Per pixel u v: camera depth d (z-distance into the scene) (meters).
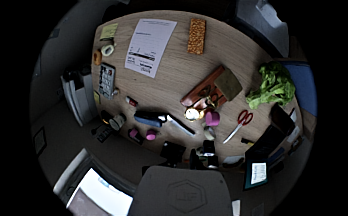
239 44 0.137
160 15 0.144
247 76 0.175
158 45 0.204
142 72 0.263
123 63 0.261
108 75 0.284
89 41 0.493
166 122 0.344
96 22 0.348
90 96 0.421
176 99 0.282
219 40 0.154
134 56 0.237
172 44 0.196
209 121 0.230
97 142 0.413
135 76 0.277
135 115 0.332
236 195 0.268
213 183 0.058
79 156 0.262
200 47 0.171
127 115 0.396
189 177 0.071
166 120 0.331
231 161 0.380
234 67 0.179
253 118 0.227
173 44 0.195
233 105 0.234
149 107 0.330
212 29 0.141
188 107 0.209
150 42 0.202
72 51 0.321
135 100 0.332
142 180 0.062
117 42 0.216
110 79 0.293
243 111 0.226
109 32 0.189
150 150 0.512
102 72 0.289
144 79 0.275
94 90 0.396
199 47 0.172
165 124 0.351
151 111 0.337
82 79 0.317
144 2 0.415
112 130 0.422
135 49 0.222
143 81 0.280
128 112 0.382
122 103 0.365
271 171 0.353
